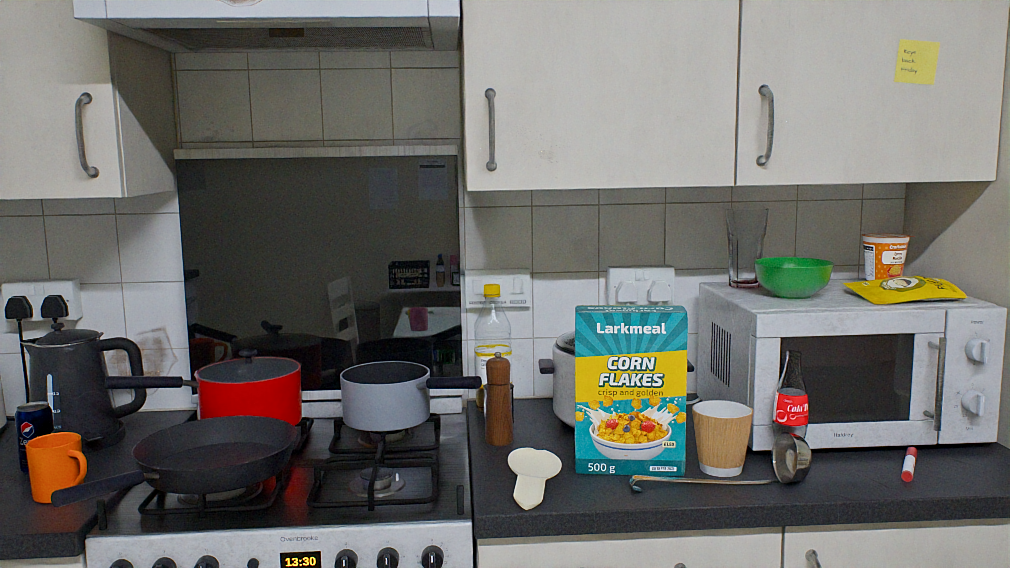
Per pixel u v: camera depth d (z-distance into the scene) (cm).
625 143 152.1
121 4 129.4
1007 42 153.7
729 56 150.8
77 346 159.6
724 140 153.1
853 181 155.7
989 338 151.0
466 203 183.4
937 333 150.4
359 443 167.5
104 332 183.3
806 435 151.9
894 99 153.7
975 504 134.7
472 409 183.3
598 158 152.3
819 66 152.0
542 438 164.2
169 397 186.3
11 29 143.1
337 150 174.3
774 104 152.6
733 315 160.4
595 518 131.3
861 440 152.7
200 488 132.1
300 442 163.9
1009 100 153.5
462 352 188.6
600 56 149.4
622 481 142.5
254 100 177.5
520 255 185.9
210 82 176.4
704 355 179.8
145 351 184.4
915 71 153.0
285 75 177.0
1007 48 153.7
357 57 177.3
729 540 135.4
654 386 142.1
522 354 189.5
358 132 179.7
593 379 143.0
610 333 141.5
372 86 178.4
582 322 141.7
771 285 160.5
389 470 146.5
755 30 150.3
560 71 149.4
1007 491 136.3
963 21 152.2
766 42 150.8
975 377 152.0
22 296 176.3
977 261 163.9
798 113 153.1
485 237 184.9
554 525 131.1
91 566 129.2
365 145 180.2
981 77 154.0
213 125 177.8
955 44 152.8
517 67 148.9
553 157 151.8
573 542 133.8
